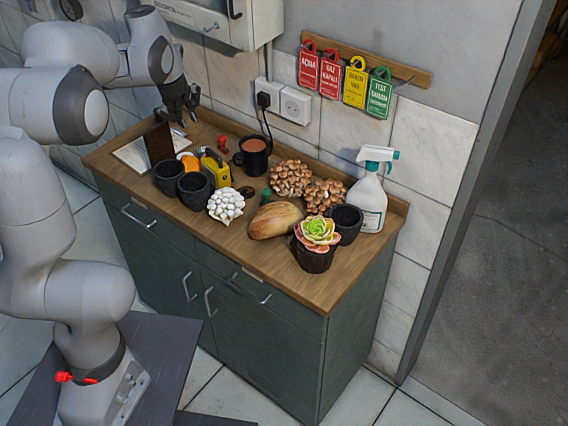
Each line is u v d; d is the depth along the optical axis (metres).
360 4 1.088
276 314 1.383
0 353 2.093
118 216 1.697
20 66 2.424
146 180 1.491
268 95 1.381
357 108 1.266
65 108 0.700
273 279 1.240
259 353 1.638
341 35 1.166
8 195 0.700
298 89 1.356
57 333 0.946
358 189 1.248
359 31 1.130
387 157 1.156
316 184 1.341
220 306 1.605
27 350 2.100
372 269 1.385
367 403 1.926
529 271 2.349
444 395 1.944
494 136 1.095
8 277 0.807
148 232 1.612
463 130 1.114
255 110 1.522
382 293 1.640
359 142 1.332
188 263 1.557
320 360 1.382
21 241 0.747
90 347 0.943
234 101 1.559
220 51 1.461
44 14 1.976
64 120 0.705
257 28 1.175
